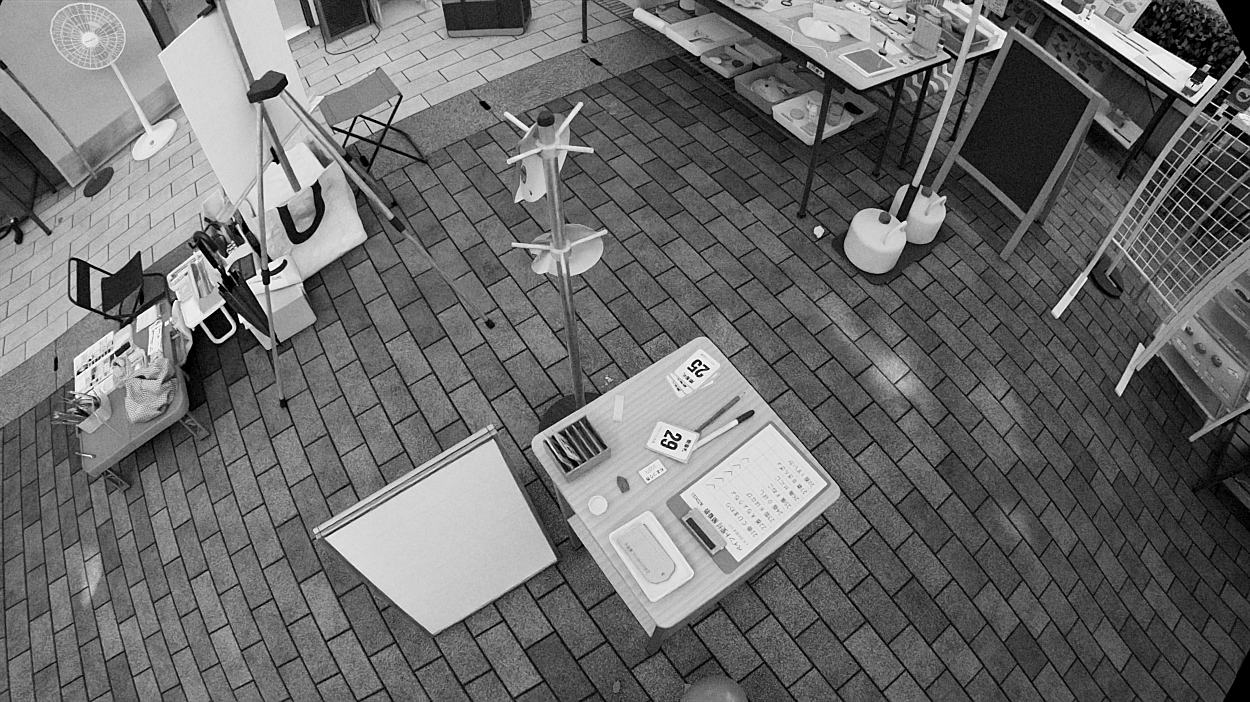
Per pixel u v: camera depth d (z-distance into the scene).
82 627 1.444
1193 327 1.794
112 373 1.730
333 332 2.078
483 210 2.368
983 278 2.206
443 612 1.517
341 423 1.895
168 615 1.511
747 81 2.335
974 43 1.836
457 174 2.481
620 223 2.324
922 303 2.137
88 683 1.351
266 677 1.452
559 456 0.989
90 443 1.581
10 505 1.653
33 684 1.333
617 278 2.192
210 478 1.778
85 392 1.678
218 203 2.061
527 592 1.633
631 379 1.153
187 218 2.431
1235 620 1.405
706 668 1.521
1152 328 2.094
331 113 2.146
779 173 2.478
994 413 1.899
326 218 2.130
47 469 1.744
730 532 0.999
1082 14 2.416
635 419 1.111
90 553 1.586
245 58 1.263
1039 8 2.823
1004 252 2.237
